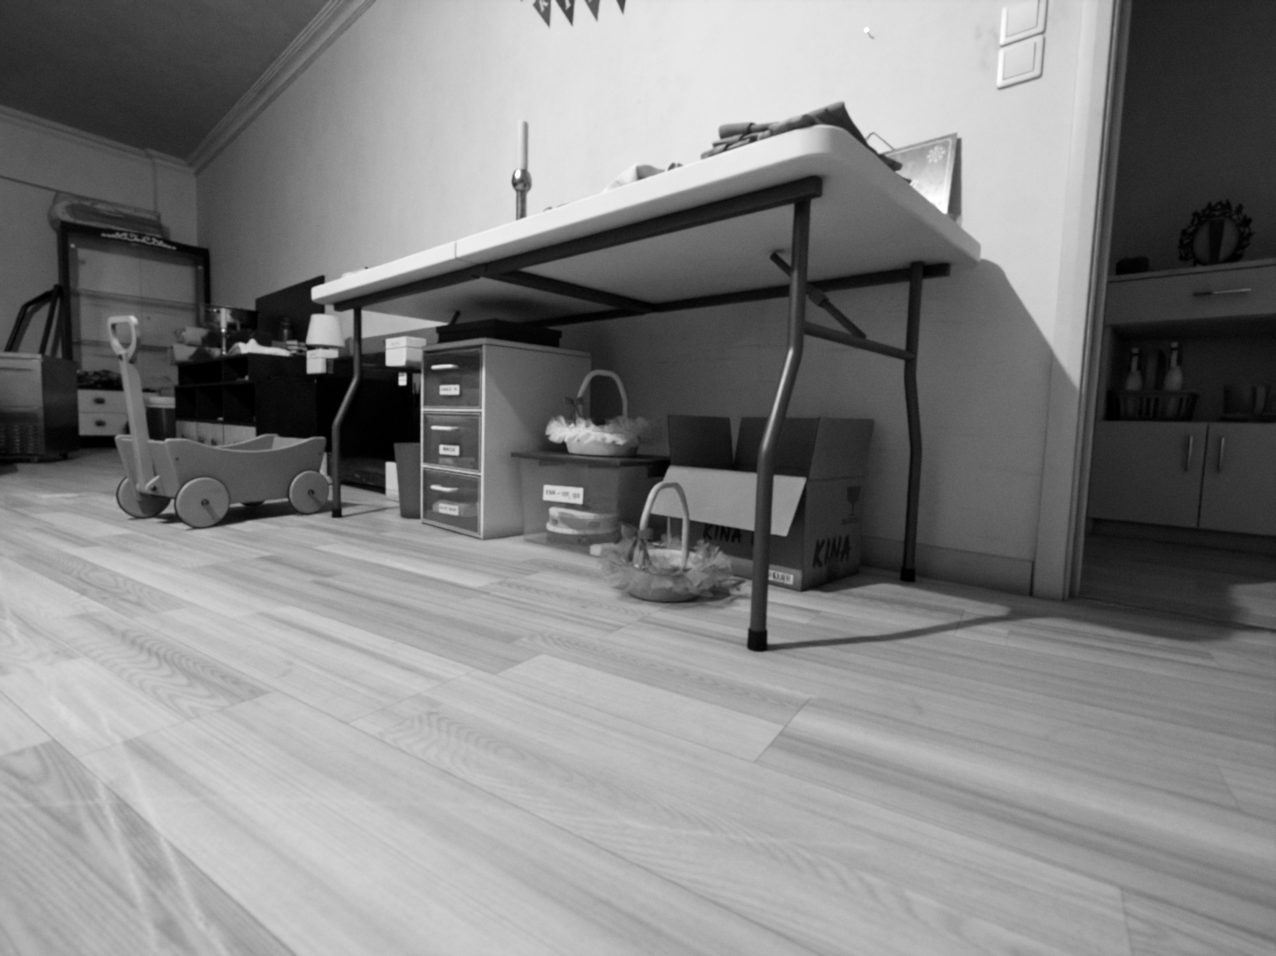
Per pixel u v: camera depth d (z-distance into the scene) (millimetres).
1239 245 2036
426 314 2190
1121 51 1228
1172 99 2317
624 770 611
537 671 844
